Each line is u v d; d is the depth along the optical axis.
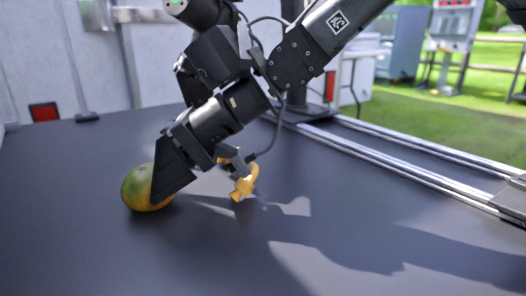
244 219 0.424
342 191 0.494
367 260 0.350
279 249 0.368
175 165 0.393
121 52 1.371
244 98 0.383
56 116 1.292
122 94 1.431
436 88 4.499
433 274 0.330
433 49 4.283
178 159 0.391
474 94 4.362
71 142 0.705
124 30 1.271
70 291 0.311
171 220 0.423
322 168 0.573
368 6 0.323
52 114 1.281
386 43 4.703
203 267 0.341
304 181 0.526
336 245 0.374
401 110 3.578
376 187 0.506
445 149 0.604
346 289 0.312
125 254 0.361
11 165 0.591
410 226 0.408
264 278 0.326
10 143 0.700
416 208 0.448
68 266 0.343
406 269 0.337
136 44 1.315
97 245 0.376
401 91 4.574
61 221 0.422
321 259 0.352
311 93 2.103
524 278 0.325
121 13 1.238
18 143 0.700
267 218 0.426
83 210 0.447
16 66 1.185
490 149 2.465
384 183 0.518
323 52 0.352
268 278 0.326
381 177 0.539
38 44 1.200
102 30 1.255
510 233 0.394
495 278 0.325
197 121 0.395
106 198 0.477
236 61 0.364
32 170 0.570
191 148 0.378
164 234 0.395
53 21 1.203
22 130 0.786
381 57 4.810
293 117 0.794
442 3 4.055
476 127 2.985
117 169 0.572
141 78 1.372
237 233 0.396
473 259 0.351
